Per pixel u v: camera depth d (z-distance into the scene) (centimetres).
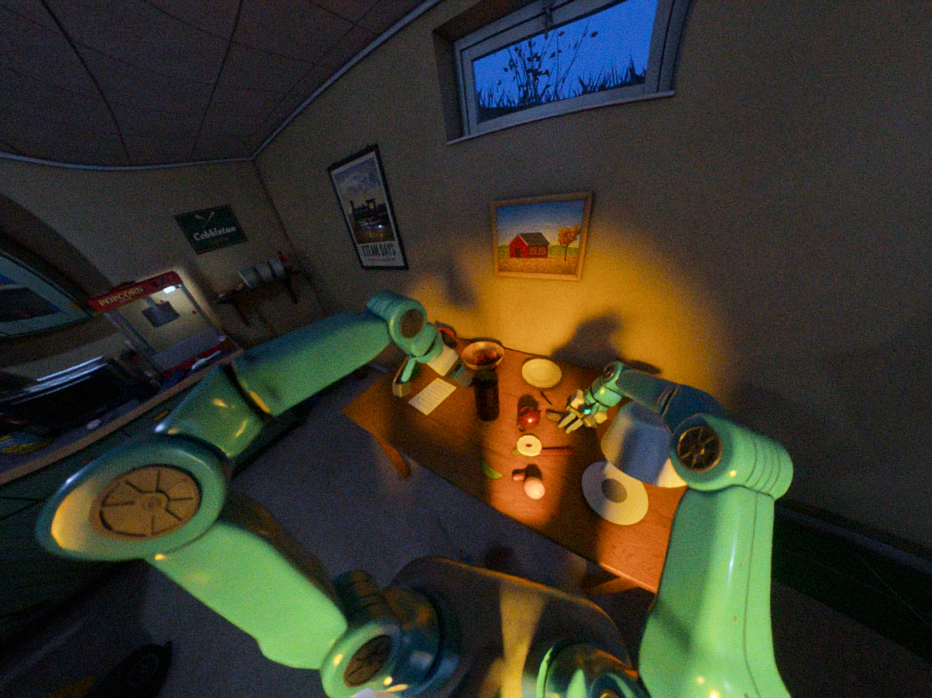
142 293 106.3
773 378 69.5
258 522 19.1
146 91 67.1
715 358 78.4
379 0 56.8
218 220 154.7
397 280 153.3
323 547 119.2
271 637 17.3
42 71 58.7
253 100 91.3
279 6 51.8
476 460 77.8
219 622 89.6
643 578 45.4
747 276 60.6
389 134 96.6
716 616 15.2
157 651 78.0
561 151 70.1
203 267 154.9
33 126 74.4
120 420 98.5
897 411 54.0
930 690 59.2
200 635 85.4
